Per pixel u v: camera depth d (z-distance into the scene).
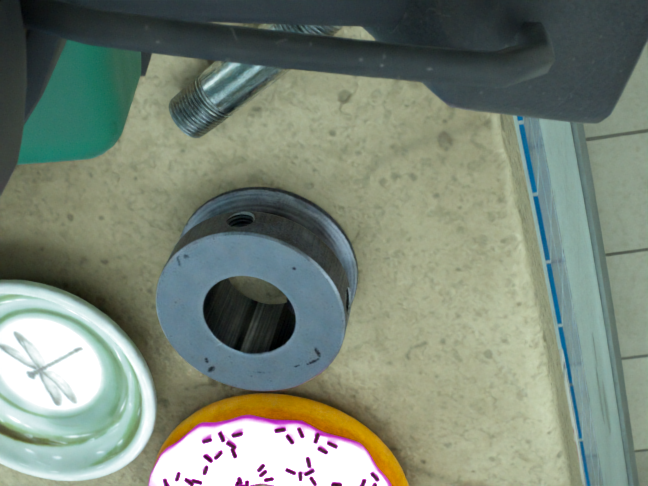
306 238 0.407
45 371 0.477
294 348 0.420
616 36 0.121
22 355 0.475
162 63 0.408
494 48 0.114
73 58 0.164
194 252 0.407
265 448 0.445
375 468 0.448
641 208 1.347
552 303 0.752
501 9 0.112
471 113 0.398
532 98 0.120
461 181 0.411
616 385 1.331
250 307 0.447
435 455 0.475
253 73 0.385
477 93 0.117
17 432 0.492
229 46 0.102
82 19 0.101
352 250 0.430
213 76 0.391
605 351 1.249
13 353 0.476
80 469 0.484
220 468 0.451
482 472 0.476
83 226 0.448
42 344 0.470
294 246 0.400
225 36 0.102
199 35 0.102
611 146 1.315
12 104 0.085
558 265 0.795
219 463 0.451
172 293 0.417
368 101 0.402
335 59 0.103
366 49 0.103
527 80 0.118
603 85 0.124
